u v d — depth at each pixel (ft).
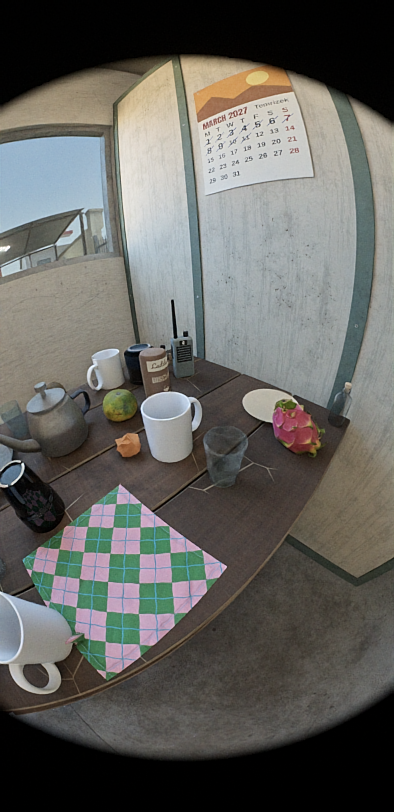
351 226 0.805
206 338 2.372
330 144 0.462
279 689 0.894
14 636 0.348
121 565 0.751
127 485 1.115
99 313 2.990
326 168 0.633
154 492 1.072
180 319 2.551
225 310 1.995
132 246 2.545
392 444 1.198
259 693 0.911
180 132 1.026
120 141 1.473
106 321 3.125
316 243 1.062
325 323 1.327
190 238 1.809
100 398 1.889
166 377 1.433
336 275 1.085
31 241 10.922
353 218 0.759
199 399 1.755
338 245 0.954
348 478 1.638
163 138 1.171
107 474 1.182
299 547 2.542
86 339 3.031
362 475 1.503
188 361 1.999
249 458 1.211
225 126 0.771
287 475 1.077
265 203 1.130
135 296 3.058
